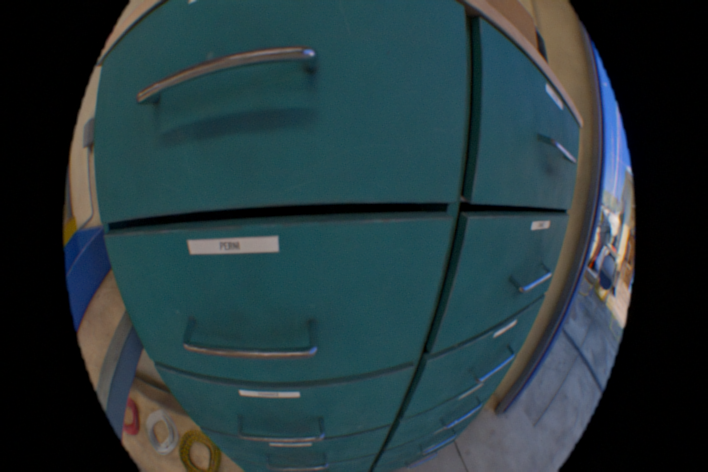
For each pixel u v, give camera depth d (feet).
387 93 0.500
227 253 0.546
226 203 0.504
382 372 0.899
